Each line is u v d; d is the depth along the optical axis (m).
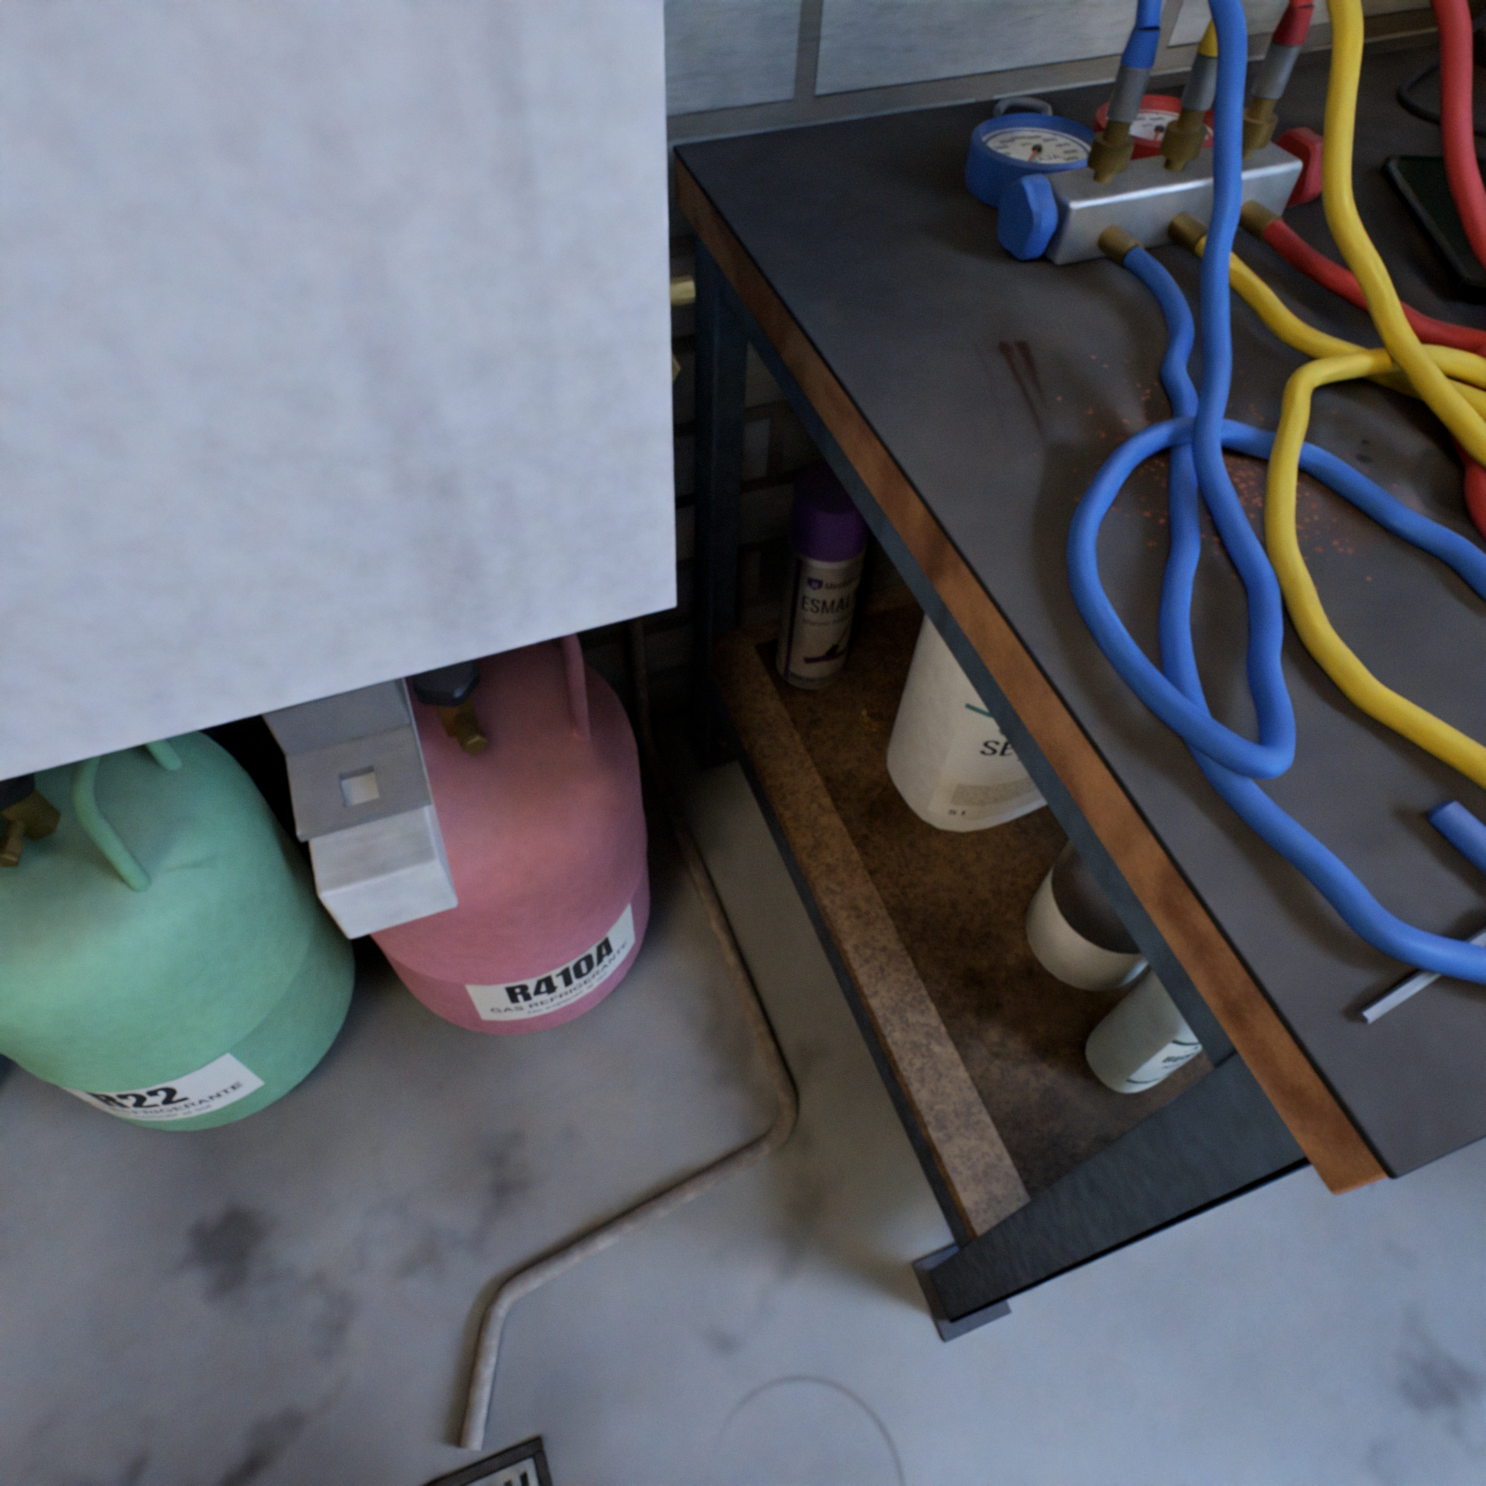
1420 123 0.643
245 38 0.181
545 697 0.693
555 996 0.799
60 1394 0.733
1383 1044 0.292
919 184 0.581
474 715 0.669
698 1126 0.856
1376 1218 0.824
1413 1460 0.730
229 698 0.305
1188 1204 0.396
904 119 0.629
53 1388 0.735
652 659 1.016
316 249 0.213
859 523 0.768
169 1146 0.834
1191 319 0.482
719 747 1.078
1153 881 0.343
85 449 0.229
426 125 0.202
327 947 0.802
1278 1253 0.807
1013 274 0.528
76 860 0.612
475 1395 0.724
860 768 0.880
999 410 0.460
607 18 0.198
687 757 1.074
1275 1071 0.308
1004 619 0.389
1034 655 0.376
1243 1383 0.755
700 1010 0.915
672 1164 0.837
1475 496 0.421
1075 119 0.635
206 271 0.209
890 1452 0.725
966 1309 0.720
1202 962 0.329
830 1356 0.759
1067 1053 0.738
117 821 0.629
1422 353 0.430
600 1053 0.890
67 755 0.300
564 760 0.667
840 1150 0.847
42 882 0.603
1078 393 0.469
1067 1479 0.718
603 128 0.214
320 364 0.233
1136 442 0.418
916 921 0.797
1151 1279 0.794
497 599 0.313
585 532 0.304
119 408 0.225
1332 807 0.340
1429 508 0.429
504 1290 0.766
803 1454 0.723
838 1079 0.882
